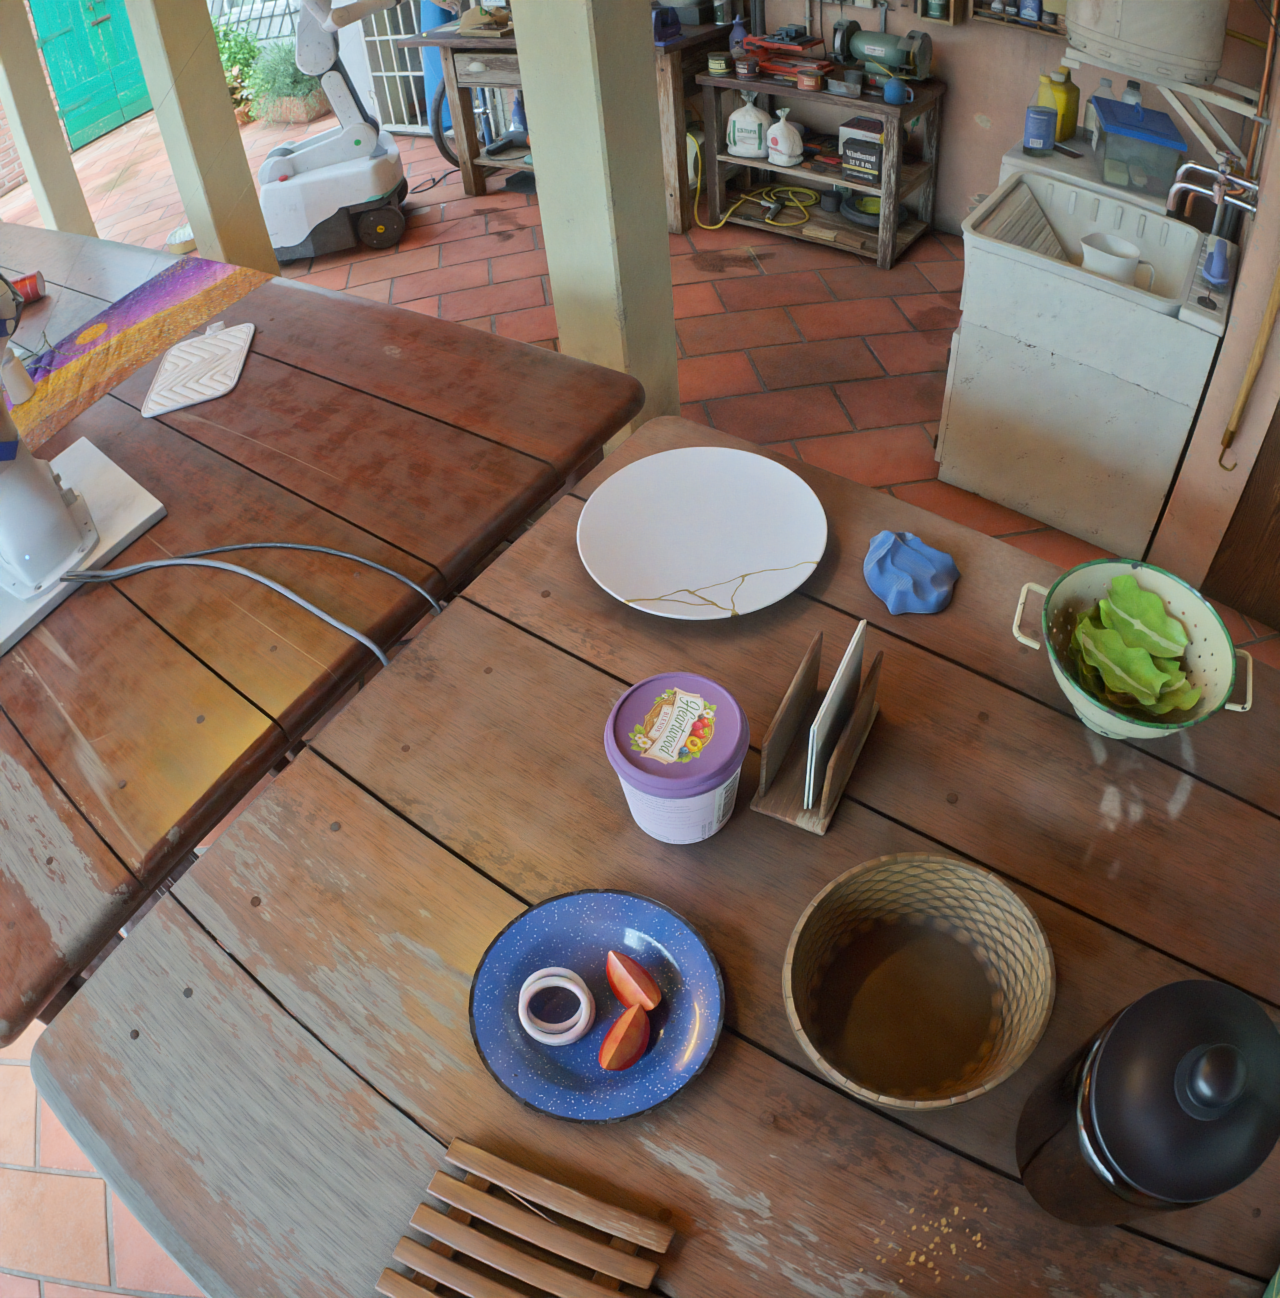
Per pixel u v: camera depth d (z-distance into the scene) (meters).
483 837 0.800
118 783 0.839
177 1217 0.565
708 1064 0.655
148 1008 0.693
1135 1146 0.420
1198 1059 0.422
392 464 1.132
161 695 0.912
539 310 2.892
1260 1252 0.473
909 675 0.882
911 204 3.160
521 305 2.925
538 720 0.879
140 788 0.834
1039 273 1.672
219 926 0.749
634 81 1.511
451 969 0.719
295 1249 0.556
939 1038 0.643
